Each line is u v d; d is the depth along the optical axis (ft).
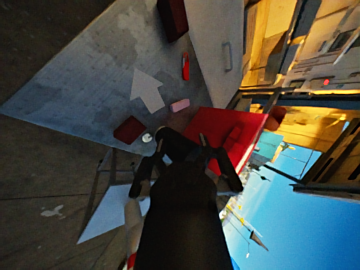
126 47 0.653
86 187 3.153
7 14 1.448
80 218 3.420
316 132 14.976
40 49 1.726
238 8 1.360
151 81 0.846
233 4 1.270
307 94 3.539
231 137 0.851
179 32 0.706
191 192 0.280
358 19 5.133
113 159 1.985
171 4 0.608
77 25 1.883
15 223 2.368
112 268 6.048
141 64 0.749
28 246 2.722
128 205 1.701
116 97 0.723
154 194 0.300
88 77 0.589
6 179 2.024
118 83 0.699
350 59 6.279
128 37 0.640
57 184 2.622
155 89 0.899
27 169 2.164
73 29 1.870
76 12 1.822
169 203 0.269
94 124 0.698
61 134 2.308
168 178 0.309
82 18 1.890
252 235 20.839
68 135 2.396
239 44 1.713
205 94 1.454
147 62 0.772
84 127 0.667
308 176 12.836
